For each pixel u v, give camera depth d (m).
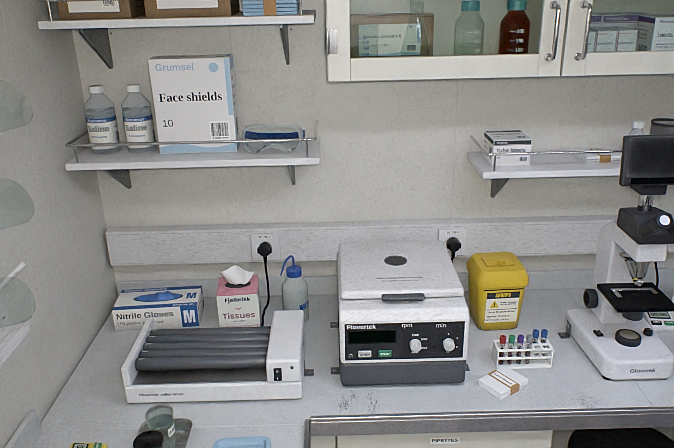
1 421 1.268
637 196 1.862
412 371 1.481
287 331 1.530
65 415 1.436
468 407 1.433
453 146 1.797
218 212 1.863
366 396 1.477
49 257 1.499
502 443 1.441
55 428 1.396
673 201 1.870
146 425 1.361
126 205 1.851
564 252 1.867
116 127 1.636
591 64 1.402
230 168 1.813
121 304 1.775
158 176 1.819
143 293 1.834
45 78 1.501
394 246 1.693
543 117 1.769
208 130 1.613
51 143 1.524
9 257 1.315
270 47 1.687
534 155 1.741
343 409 1.435
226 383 1.445
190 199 1.847
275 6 1.456
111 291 1.907
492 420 1.394
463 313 1.432
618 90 1.743
